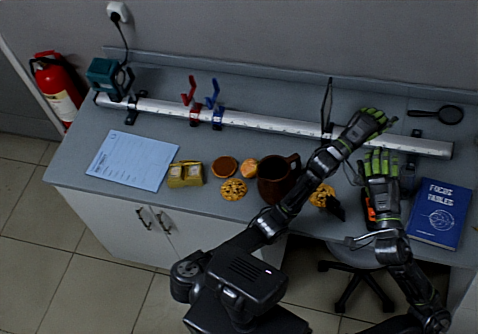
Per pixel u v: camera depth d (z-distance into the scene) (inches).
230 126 84.03
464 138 77.33
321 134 78.91
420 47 75.12
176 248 94.60
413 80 80.73
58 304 109.26
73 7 88.36
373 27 74.49
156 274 109.71
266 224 66.97
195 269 60.90
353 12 73.30
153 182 80.38
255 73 87.66
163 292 107.54
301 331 54.56
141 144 84.29
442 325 57.79
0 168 129.10
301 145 80.47
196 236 87.35
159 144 83.81
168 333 103.17
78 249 115.08
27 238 118.16
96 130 87.25
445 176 74.67
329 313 101.06
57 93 99.78
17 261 115.59
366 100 83.06
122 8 83.69
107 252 113.77
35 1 89.75
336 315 100.64
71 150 85.86
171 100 88.34
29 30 96.82
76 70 103.17
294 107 84.24
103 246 104.69
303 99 84.80
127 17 85.49
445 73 77.82
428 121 79.61
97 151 85.05
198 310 57.08
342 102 83.48
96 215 92.05
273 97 85.81
